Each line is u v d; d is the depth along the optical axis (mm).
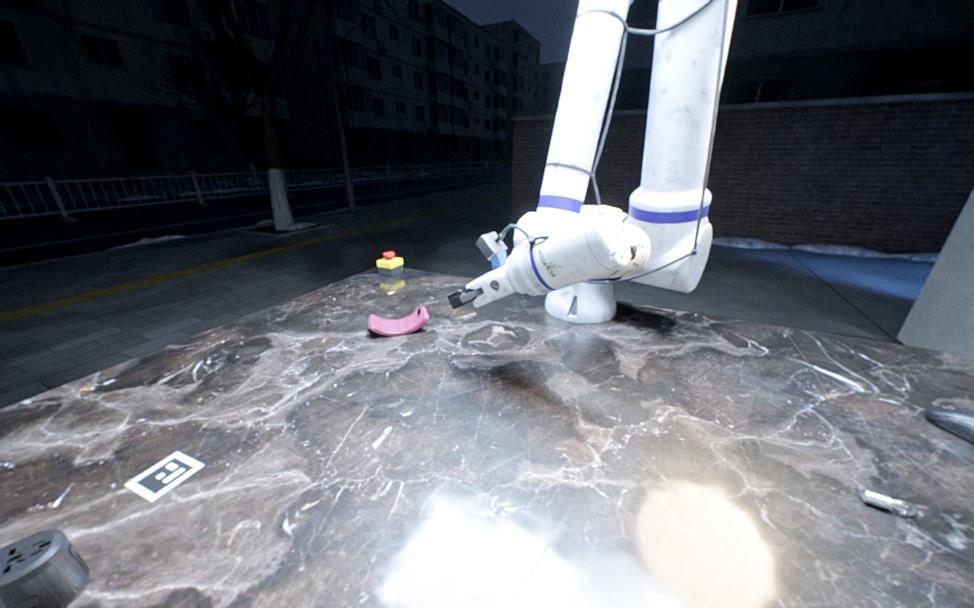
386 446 554
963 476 496
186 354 817
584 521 438
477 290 660
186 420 612
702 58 604
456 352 817
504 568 389
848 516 442
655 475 500
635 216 781
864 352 805
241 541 418
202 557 402
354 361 784
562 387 691
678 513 447
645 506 457
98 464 525
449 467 516
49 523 441
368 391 684
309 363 778
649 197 745
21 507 461
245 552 407
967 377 713
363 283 1264
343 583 377
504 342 859
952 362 764
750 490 477
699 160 690
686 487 482
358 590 370
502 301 1100
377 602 360
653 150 710
